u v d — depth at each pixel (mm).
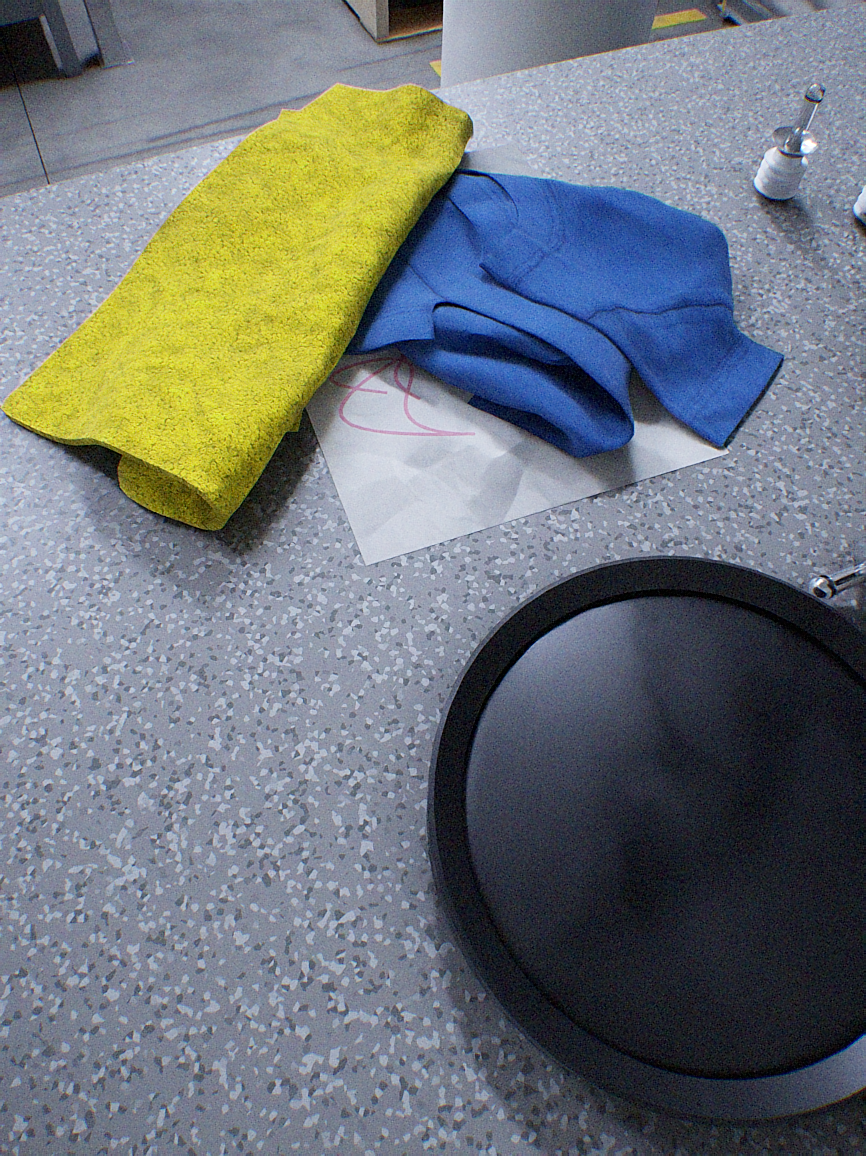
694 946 233
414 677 289
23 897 249
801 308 387
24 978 238
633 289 372
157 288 367
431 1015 237
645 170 437
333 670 290
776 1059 220
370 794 268
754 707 270
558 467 336
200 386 321
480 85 473
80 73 2035
